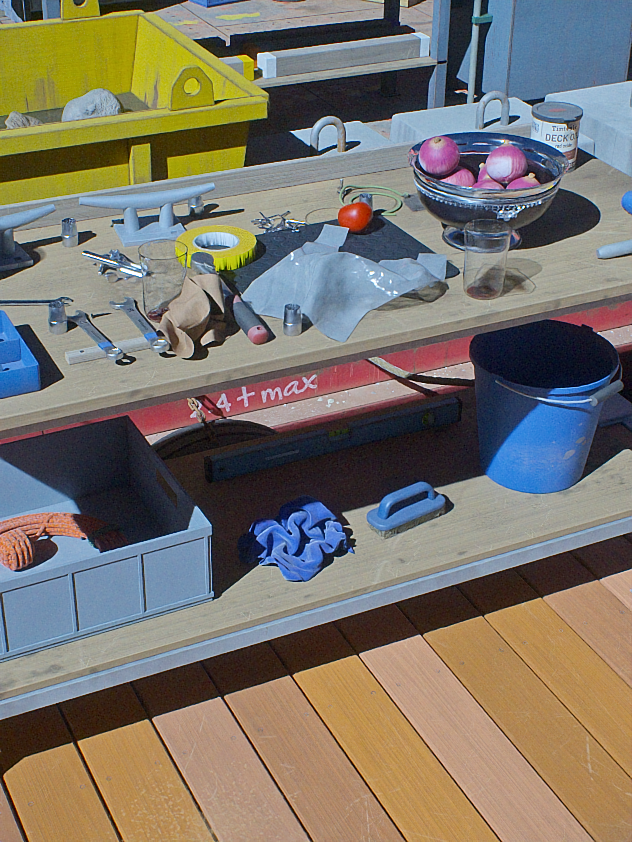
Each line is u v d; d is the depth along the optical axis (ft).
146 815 8.042
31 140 11.048
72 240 8.346
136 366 7.128
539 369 9.791
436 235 8.603
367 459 9.758
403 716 8.774
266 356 7.240
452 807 8.129
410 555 8.809
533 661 9.239
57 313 7.354
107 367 7.114
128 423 9.109
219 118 11.673
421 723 8.720
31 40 13.671
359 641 9.381
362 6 23.183
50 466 9.033
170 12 22.679
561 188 9.298
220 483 9.472
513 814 8.090
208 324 7.278
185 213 8.837
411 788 8.252
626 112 14.760
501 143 8.692
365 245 8.418
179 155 11.837
